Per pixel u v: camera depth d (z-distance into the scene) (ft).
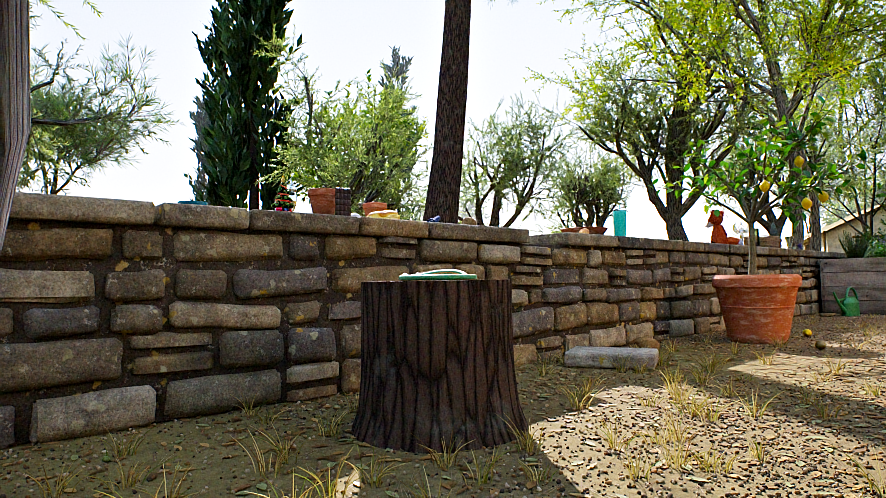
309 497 3.774
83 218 5.552
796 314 19.670
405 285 5.130
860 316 19.250
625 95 31.392
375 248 7.995
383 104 34.342
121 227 5.910
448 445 4.899
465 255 9.051
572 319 10.826
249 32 50.833
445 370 5.027
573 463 4.518
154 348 6.058
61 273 5.471
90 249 5.625
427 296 5.065
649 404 6.467
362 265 7.888
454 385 5.031
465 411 5.031
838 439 5.018
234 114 52.747
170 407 6.093
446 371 5.027
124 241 5.883
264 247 6.877
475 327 5.161
